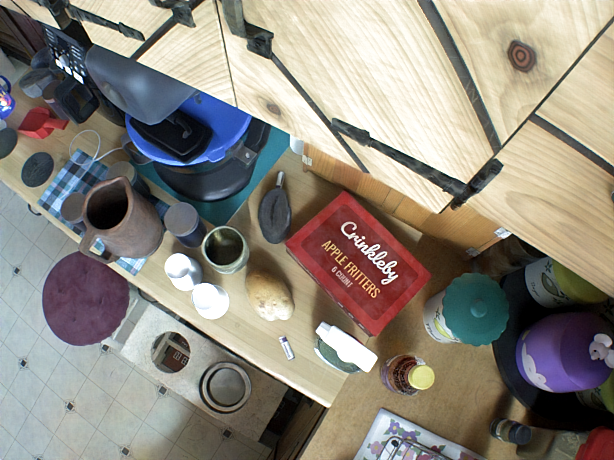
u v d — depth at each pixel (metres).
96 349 1.589
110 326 1.203
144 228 0.704
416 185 0.367
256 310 0.726
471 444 0.696
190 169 0.713
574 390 0.584
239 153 0.742
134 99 0.488
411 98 0.270
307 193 0.859
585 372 0.557
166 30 0.356
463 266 0.815
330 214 0.784
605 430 0.487
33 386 1.515
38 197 0.841
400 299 0.733
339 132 0.361
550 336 0.618
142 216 0.689
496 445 0.695
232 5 0.234
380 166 0.374
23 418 1.463
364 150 0.365
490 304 0.641
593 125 0.216
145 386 1.549
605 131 0.213
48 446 1.433
